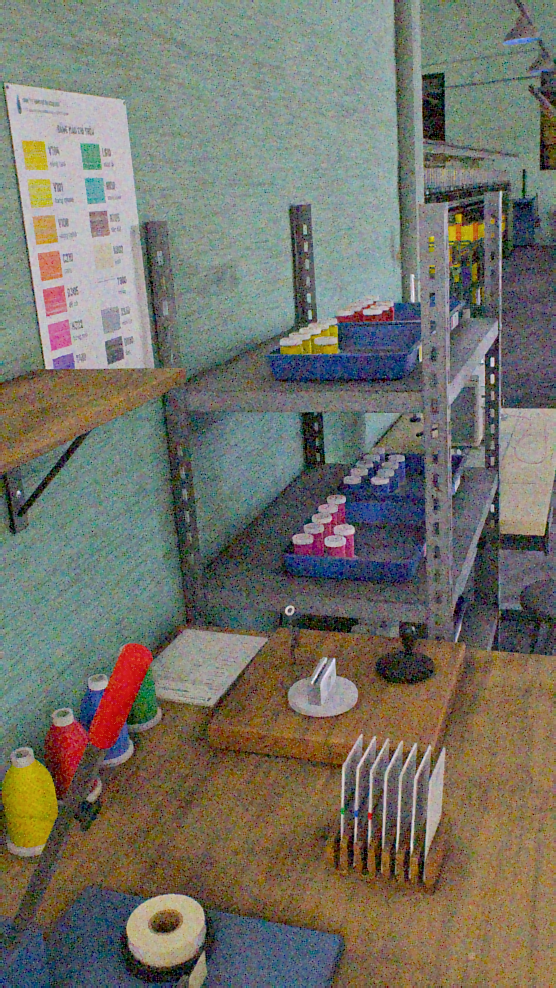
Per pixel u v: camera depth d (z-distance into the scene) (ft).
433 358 5.279
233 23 5.675
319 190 7.483
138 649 2.107
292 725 3.898
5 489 3.650
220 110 5.532
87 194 4.136
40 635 3.916
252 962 2.792
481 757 3.787
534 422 10.045
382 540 5.690
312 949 2.824
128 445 4.591
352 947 2.885
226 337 5.739
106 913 3.026
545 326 32.545
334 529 5.369
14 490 3.667
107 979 2.768
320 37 7.369
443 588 4.752
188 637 4.977
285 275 6.759
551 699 4.170
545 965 2.769
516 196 69.993
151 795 3.694
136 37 4.528
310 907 3.058
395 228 10.222
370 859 3.125
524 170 68.520
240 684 4.255
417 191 10.478
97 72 4.196
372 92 9.031
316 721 3.915
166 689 4.462
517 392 22.891
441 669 4.261
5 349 3.619
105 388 3.313
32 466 3.818
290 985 2.702
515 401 21.989
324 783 3.693
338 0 7.813
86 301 4.158
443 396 4.449
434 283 4.301
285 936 2.881
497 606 7.303
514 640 9.637
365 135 8.830
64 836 2.302
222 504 5.770
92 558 4.299
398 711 3.946
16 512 3.685
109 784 3.783
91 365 4.217
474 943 2.868
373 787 3.095
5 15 3.548
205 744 4.014
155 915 2.877
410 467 6.991
